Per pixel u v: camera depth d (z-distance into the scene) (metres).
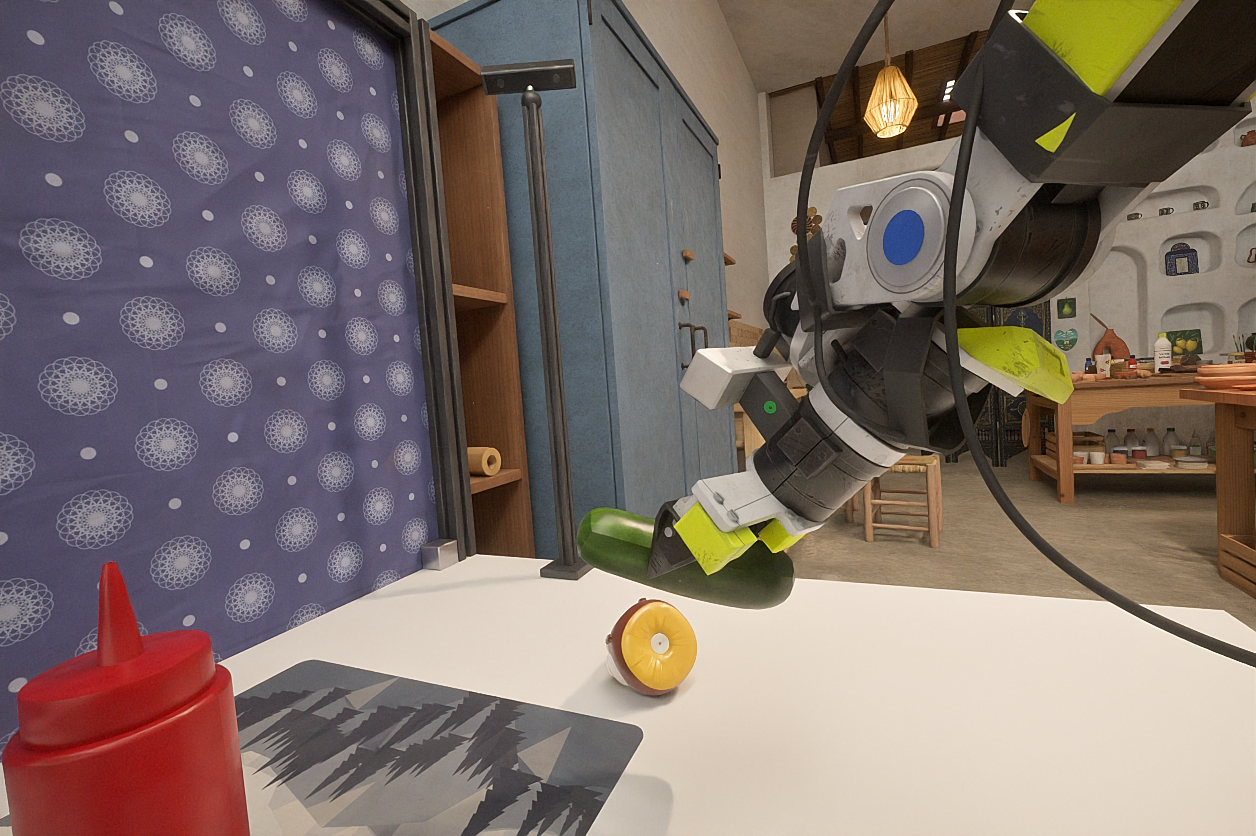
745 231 4.696
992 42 0.172
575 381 1.115
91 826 0.153
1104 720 0.371
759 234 5.283
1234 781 0.312
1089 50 0.152
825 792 0.326
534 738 0.395
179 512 0.532
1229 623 0.486
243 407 0.591
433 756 0.384
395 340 0.788
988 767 0.336
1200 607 1.941
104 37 0.496
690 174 1.616
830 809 0.313
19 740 0.161
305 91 0.676
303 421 0.653
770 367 0.320
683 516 0.267
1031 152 0.170
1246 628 0.475
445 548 0.809
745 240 4.679
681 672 0.434
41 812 0.151
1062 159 0.166
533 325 1.148
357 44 0.752
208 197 0.569
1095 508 3.248
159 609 0.513
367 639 0.585
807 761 0.353
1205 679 0.408
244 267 0.599
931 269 0.200
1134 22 0.142
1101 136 0.160
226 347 0.578
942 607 0.559
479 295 1.016
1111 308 4.632
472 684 0.478
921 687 0.424
